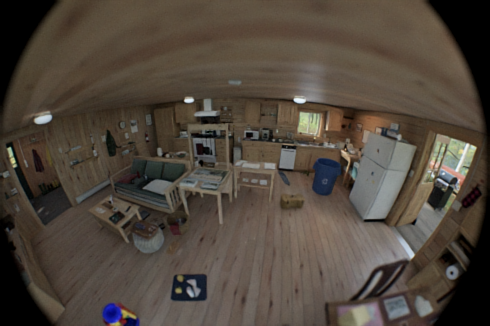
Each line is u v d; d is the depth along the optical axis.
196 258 1.740
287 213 2.664
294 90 1.858
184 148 4.807
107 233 1.822
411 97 0.640
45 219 1.523
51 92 0.425
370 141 2.180
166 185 2.500
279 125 4.461
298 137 4.482
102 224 1.817
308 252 1.817
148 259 1.592
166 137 4.932
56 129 1.667
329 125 3.827
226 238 2.117
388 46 0.251
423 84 0.360
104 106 2.159
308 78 1.016
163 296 1.169
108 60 0.405
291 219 2.505
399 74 0.402
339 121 3.712
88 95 0.890
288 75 1.011
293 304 1.157
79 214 2.025
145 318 0.886
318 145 4.287
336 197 3.076
